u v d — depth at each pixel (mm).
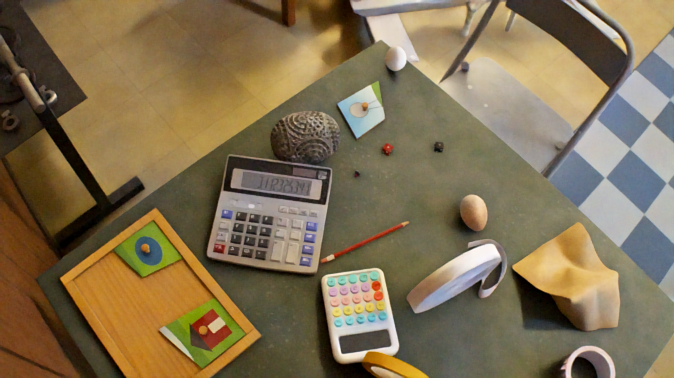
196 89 1999
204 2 2216
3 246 973
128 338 872
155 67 2044
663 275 1710
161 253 940
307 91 1123
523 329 908
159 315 894
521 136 1402
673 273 1715
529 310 924
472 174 1046
